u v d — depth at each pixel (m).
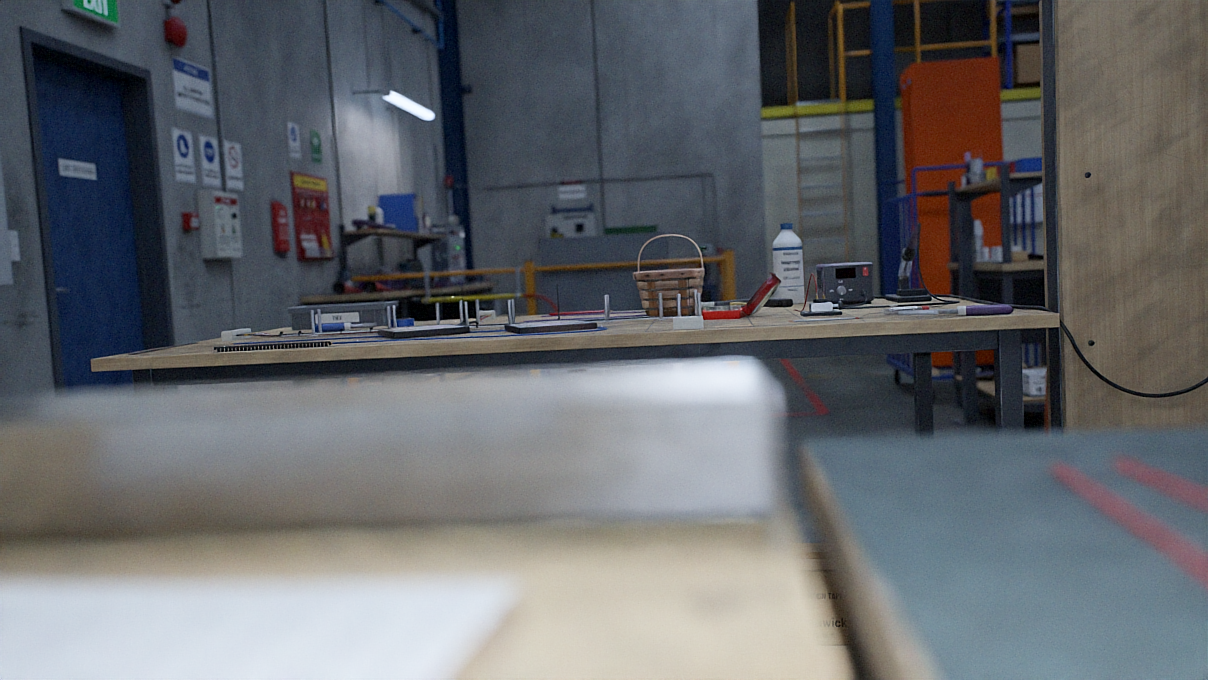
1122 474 0.477
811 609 0.317
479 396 0.482
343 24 7.849
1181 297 1.838
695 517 0.437
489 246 11.014
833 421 6.123
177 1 5.245
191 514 0.412
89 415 0.501
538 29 10.801
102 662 0.297
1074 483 0.459
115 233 4.900
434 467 0.396
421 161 9.815
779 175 10.667
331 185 7.418
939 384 7.515
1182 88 1.814
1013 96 10.357
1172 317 1.842
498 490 0.397
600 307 7.289
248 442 0.398
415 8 9.882
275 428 0.394
